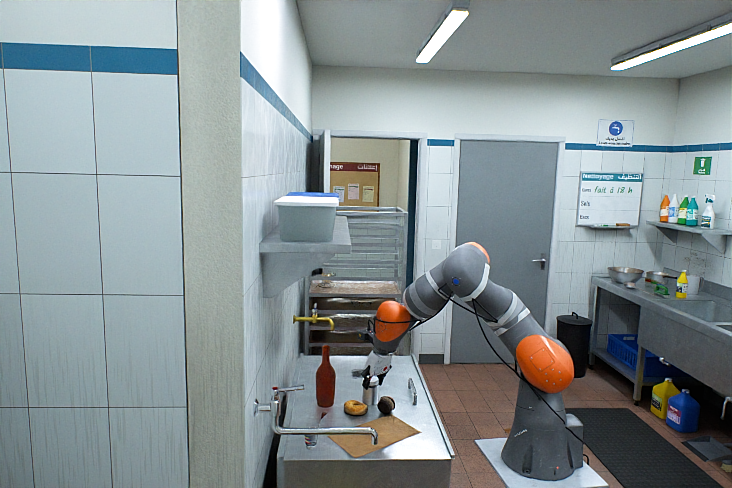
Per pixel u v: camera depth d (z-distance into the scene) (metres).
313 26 3.283
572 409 4.076
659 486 3.097
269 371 1.894
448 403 4.151
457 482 3.104
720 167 4.217
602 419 3.922
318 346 3.710
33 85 1.235
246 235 1.366
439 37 3.162
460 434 3.669
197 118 1.268
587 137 4.758
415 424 1.942
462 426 3.784
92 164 1.269
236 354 1.360
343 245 1.598
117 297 1.320
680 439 3.676
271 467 2.003
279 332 2.213
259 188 1.581
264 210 1.697
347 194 7.075
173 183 1.287
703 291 4.360
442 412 3.994
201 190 1.294
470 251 1.706
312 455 1.716
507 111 4.680
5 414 1.347
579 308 4.994
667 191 4.877
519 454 1.750
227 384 1.370
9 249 1.287
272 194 1.900
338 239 1.698
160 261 1.313
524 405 1.773
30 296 1.307
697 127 4.494
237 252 1.321
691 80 4.580
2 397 1.340
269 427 1.921
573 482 1.700
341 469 1.705
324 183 3.790
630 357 4.467
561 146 4.743
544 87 4.669
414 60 4.235
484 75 4.622
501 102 4.666
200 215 1.302
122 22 1.226
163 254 1.311
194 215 1.302
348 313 3.374
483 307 1.675
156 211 1.295
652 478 3.176
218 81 1.259
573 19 2.993
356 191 7.075
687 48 3.607
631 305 5.021
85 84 1.242
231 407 1.380
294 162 2.839
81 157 1.265
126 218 1.293
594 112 4.728
